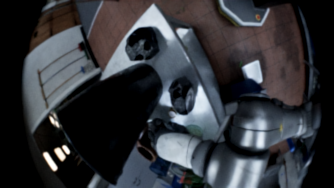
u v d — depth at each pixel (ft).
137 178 4.716
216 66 3.522
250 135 0.270
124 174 4.222
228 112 0.448
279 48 1.871
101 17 3.942
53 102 2.606
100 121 0.523
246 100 0.351
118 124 0.632
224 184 0.292
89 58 5.203
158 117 1.712
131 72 0.990
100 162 0.422
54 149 4.753
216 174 0.355
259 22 1.511
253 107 0.290
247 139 0.277
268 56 2.336
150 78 1.124
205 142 0.502
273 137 0.241
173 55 1.108
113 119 0.608
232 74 3.398
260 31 2.083
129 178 4.336
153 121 0.931
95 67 5.746
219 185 0.315
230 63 3.239
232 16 1.878
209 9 2.556
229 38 2.815
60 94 3.158
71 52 4.008
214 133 1.447
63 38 3.209
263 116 0.249
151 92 1.079
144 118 0.955
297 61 1.373
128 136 0.703
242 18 1.735
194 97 1.216
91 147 0.405
